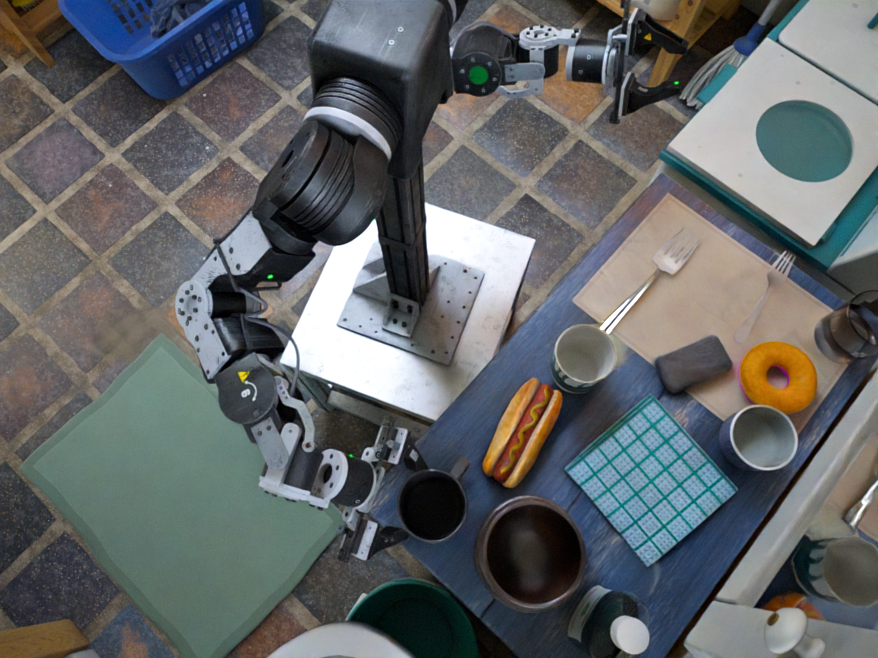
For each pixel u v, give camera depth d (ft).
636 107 2.991
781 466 2.750
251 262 2.301
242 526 5.524
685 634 2.995
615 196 6.535
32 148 6.807
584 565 2.344
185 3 6.790
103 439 5.780
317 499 2.360
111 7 6.788
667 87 2.884
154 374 5.968
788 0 6.888
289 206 2.106
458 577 2.828
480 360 4.393
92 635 5.296
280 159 2.240
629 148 6.714
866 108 3.828
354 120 2.130
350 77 2.177
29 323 6.182
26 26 6.664
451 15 2.419
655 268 3.280
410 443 2.672
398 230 3.348
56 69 7.134
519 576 2.672
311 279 6.292
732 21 7.229
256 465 5.687
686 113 6.844
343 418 5.842
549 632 2.752
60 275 6.331
